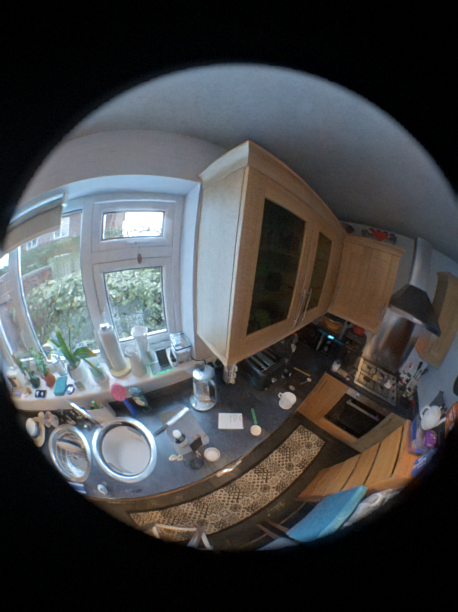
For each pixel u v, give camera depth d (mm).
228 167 363
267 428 680
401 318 908
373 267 927
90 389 450
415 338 752
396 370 929
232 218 413
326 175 539
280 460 940
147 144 259
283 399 884
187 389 896
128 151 230
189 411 734
